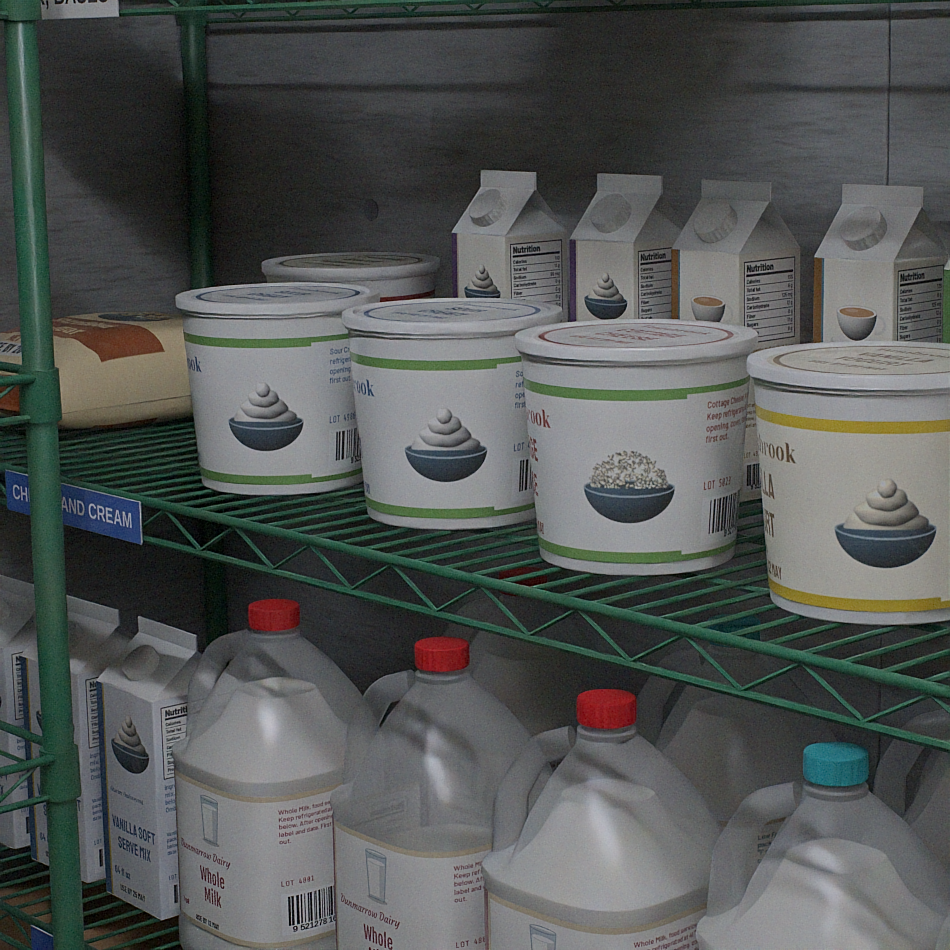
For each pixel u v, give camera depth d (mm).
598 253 1810
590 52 2010
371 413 1645
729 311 1695
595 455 1473
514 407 1629
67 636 1794
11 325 2328
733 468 1505
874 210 1624
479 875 1695
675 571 1490
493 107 2111
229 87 2408
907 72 1761
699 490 1483
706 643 2001
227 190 2435
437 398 1613
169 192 2435
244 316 1738
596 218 1807
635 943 1536
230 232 2441
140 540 1782
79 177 2360
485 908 1613
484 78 2115
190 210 2427
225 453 1778
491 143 2120
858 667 1268
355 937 1748
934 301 1640
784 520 1372
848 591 1351
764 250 1700
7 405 2068
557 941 1552
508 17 2080
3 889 2268
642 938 1538
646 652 1392
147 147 2410
